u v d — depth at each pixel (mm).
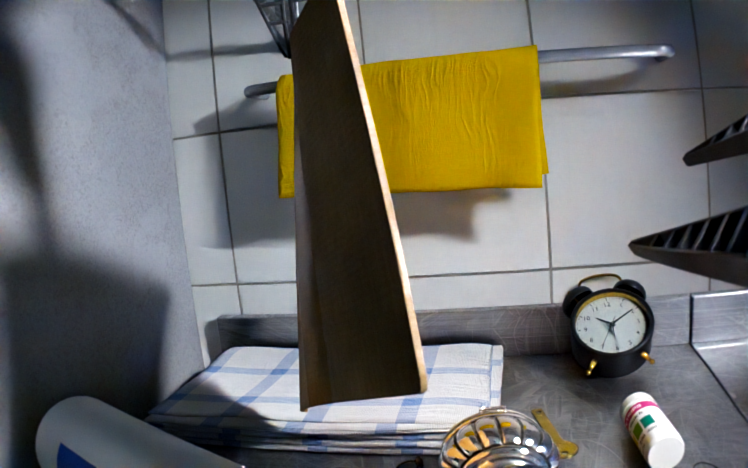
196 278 817
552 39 665
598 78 659
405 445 500
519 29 673
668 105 643
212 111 777
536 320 698
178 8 768
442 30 694
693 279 663
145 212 722
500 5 674
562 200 690
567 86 670
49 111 556
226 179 785
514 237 709
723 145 302
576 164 680
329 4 303
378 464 492
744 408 473
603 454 454
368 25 714
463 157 636
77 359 575
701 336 651
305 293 376
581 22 654
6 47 493
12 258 498
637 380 585
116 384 634
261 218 781
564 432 504
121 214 673
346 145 303
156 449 364
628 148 662
